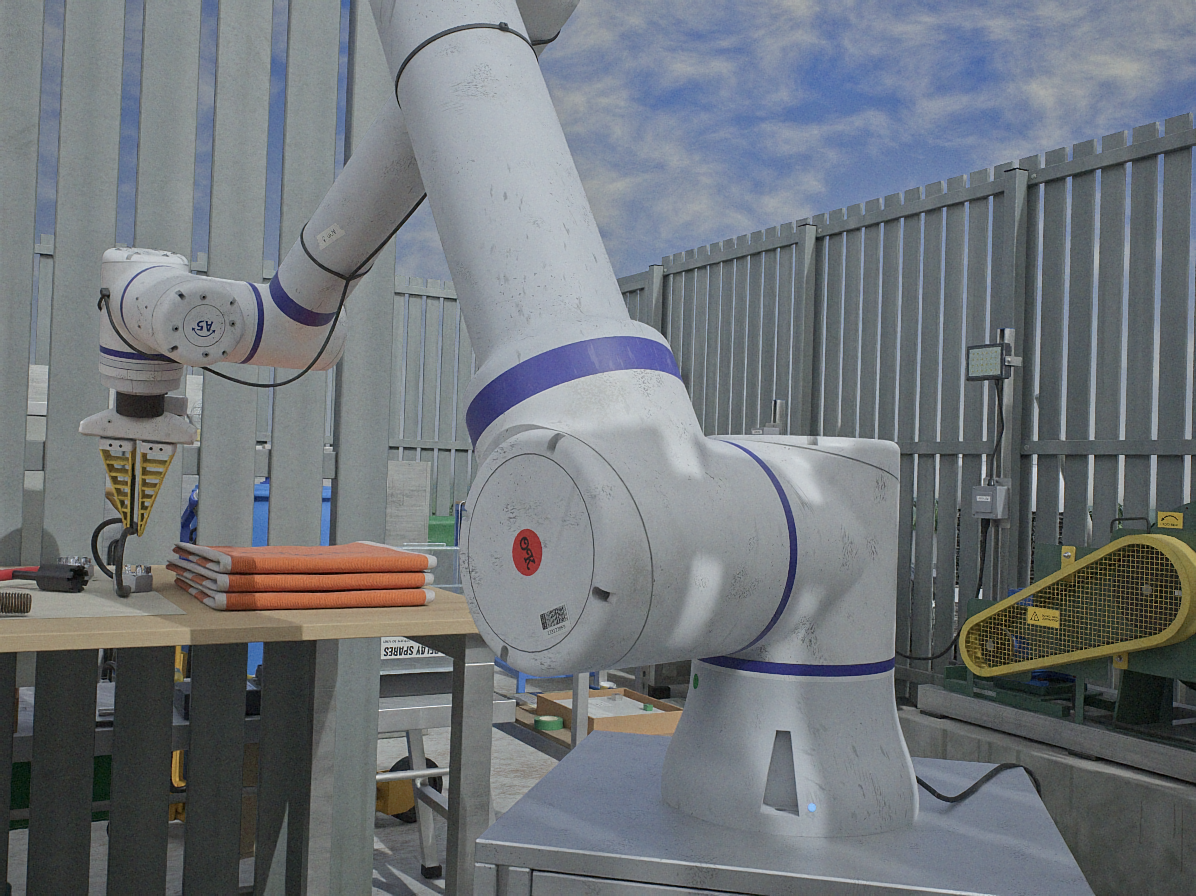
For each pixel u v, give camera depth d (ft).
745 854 2.542
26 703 7.265
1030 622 9.807
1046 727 9.928
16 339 6.032
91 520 6.205
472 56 2.887
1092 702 10.408
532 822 2.721
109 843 6.254
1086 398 13.224
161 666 6.375
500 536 2.475
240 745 6.580
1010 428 13.119
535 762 12.728
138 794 6.317
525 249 2.672
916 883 2.395
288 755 6.710
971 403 14.728
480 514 2.529
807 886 2.421
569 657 2.304
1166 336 12.374
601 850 2.537
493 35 2.933
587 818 2.767
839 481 2.771
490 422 2.546
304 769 6.755
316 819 6.508
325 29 6.819
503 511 2.471
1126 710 9.500
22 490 6.047
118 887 6.268
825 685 2.758
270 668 6.661
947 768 3.370
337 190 4.201
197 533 6.481
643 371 2.525
